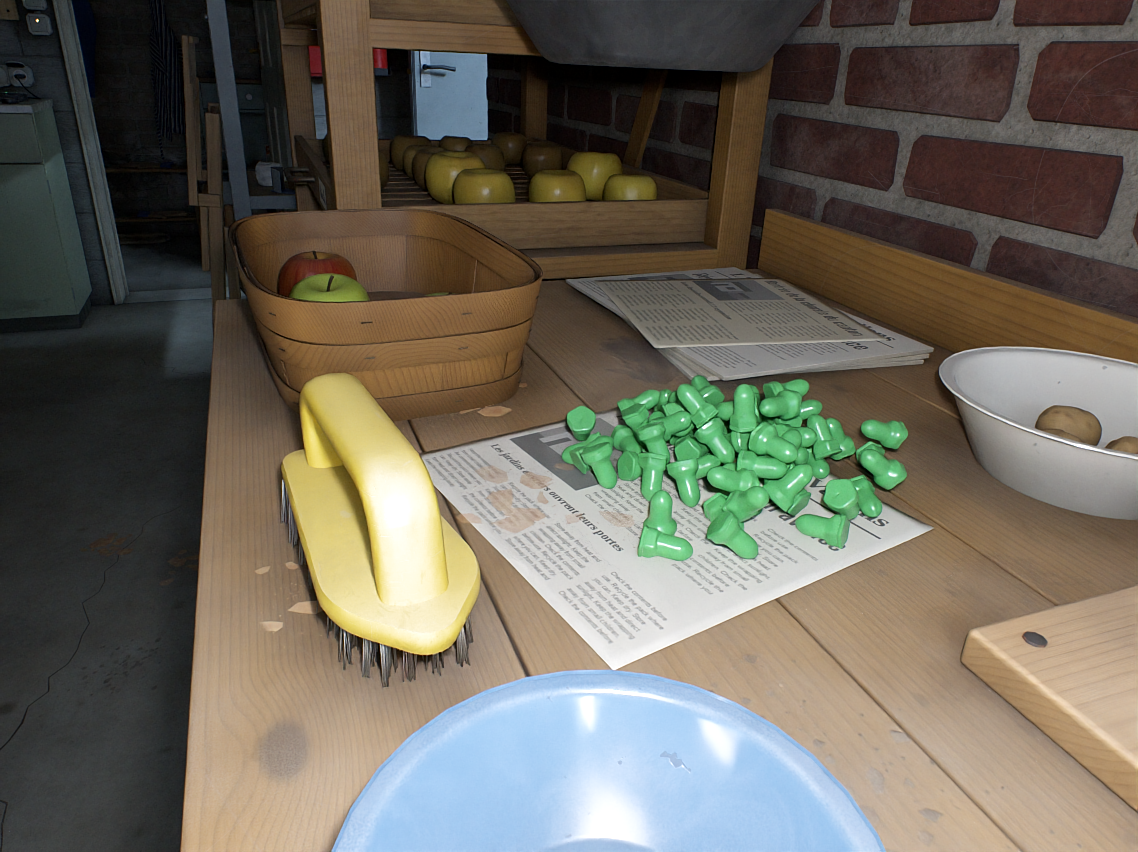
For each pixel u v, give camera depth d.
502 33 0.778
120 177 4.591
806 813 0.214
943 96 0.712
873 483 0.465
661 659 0.320
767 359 0.623
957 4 0.686
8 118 2.826
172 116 4.408
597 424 0.524
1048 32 0.617
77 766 1.291
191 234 4.849
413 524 0.284
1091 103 0.589
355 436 0.306
